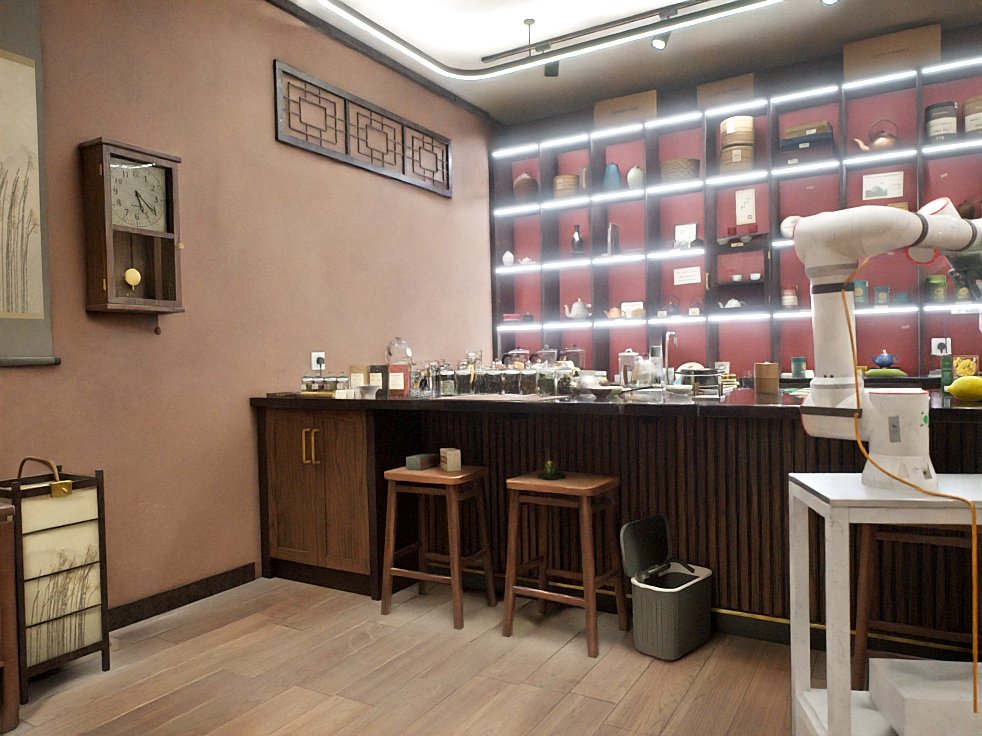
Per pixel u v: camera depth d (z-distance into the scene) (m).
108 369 2.639
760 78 4.375
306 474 3.085
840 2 3.534
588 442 2.731
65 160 2.510
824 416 1.661
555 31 3.781
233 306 3.133
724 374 4.020
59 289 2.489
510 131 5.291
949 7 3.612
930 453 2.153
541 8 3.528
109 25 2.654
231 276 3.125
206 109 3.020
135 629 2.647
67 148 2.517
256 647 2.455
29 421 2.400
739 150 4.216
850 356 1.643
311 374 3.541
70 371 2.519
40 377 2.432
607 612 2.706
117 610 2.649
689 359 4.635
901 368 4.016
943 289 3.703
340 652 2.397
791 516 1.749
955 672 1.606
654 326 4.591
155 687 2.167
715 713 1.937
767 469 2.396
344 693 2.101
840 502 1.450
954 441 2.120
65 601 2.189
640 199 4.747
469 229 4.839
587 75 4.384
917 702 1.493
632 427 2.638
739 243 4.190
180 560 2.894
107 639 2.292
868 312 4.093
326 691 2.116
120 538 2.674
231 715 1.984
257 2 3.264
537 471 2.667
